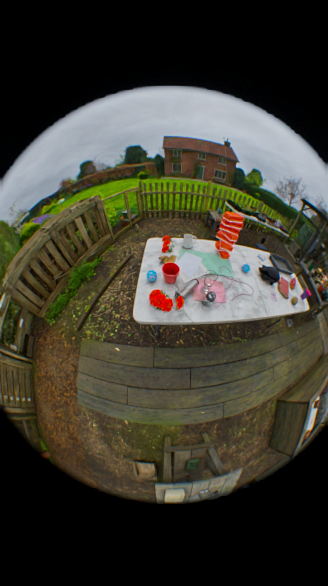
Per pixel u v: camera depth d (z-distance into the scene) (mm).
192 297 689
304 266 914
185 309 649
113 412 777
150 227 2490
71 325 1275
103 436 541
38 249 775
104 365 1067
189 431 690
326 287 681
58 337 1158
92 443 411
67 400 708
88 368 1017
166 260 837
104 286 1546
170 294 697
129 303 1484
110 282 1643
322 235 1270
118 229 2471
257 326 1313
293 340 1122
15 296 543
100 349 1160
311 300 1186
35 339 1036
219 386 971
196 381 1020
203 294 694
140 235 2307
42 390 623
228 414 763
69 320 1308
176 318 622
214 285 730
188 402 896
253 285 747
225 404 843
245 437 492
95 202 1301
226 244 755
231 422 690
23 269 622
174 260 829
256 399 798
